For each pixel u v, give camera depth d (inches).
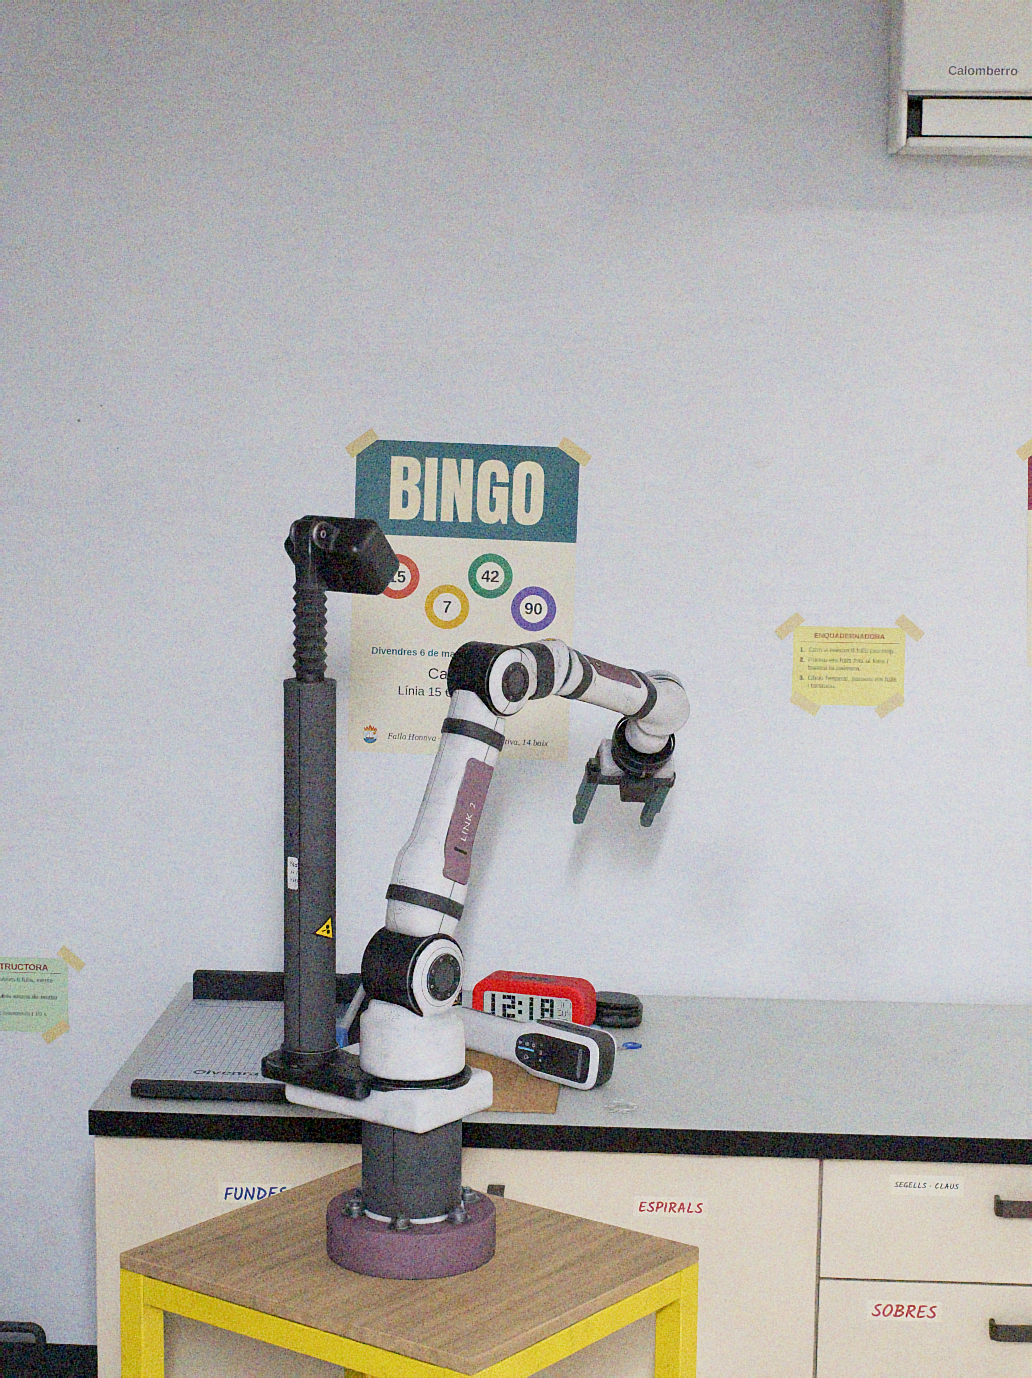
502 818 142.78
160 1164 122.45
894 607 139.80
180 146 138.99
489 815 142.81
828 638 140.23
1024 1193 119.87
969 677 140.04
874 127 136.46
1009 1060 131.20
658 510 139.93
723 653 140.74
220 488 141.34
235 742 143.20
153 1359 106.02
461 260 138.82
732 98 136.74
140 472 141.52
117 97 138.86
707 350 138.61
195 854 144.21
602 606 140.83
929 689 140.27
